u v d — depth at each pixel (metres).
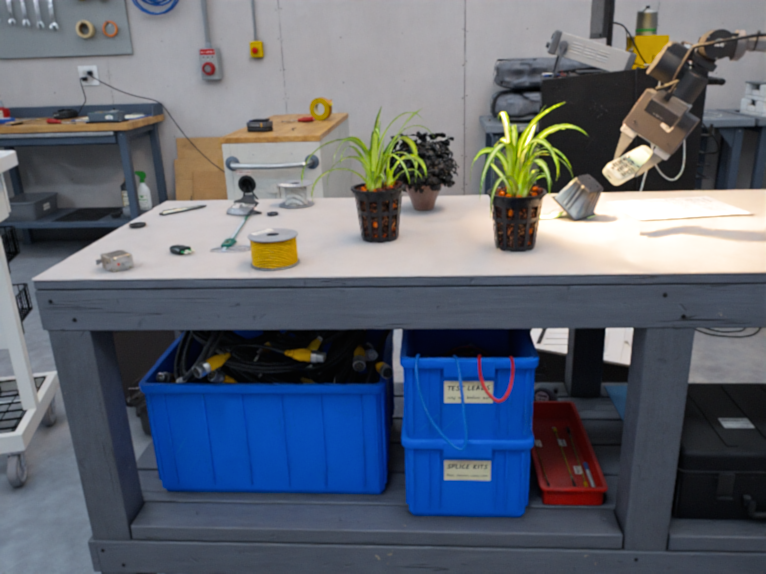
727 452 1.407
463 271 1.264
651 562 1.437
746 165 4.561
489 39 4.403
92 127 4.152
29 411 2.245
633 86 2.604
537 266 1.278
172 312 1.318
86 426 1.424
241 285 1.286
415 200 1.729
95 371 1.377
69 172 4.902
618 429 1.815
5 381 2.470
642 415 1.326
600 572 1.455
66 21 4.526
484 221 1.618
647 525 1.412
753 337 3.025
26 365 2.214
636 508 1.400
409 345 1.516
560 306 1.259
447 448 1.416
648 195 1.826
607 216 1.623
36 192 4.832
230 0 4.431
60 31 4.550
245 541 1.500
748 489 1.425
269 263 1.307
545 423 1.849
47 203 4.692
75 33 4.548
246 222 1.690
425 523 1.482
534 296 1.256
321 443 1.539
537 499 1.548
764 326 1.245
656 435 1.339
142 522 1.518
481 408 1.393
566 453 1.711
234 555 1.508
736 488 1.427
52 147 4.847
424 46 4.445
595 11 2.993
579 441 1.745
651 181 2.708
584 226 1.542
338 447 1.539
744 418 1.525
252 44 4.462
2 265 2.094
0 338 2.174
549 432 1.806
